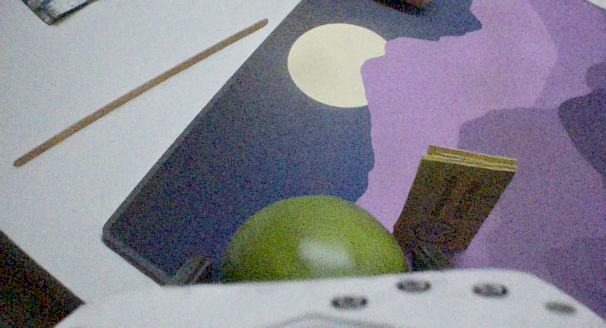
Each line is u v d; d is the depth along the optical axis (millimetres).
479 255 211
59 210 222
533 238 216
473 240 215
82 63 275
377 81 265
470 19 297
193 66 274
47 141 237
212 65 275
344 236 140
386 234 152
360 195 227
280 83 263
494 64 276
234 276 143
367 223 149
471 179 169
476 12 301
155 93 263
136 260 206
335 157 238
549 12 306
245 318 72
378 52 278
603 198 228
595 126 253
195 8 302
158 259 207
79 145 243
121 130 249
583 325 61
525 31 294
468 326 64
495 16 300
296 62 271
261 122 248
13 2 307
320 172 233
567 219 221
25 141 243
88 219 220
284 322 70
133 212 218
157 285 204
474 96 262
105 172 235
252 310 75
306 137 244
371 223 151
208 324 70
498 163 169
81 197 226
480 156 168
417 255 148
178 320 72
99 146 243
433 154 171
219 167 233
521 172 236
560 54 284
